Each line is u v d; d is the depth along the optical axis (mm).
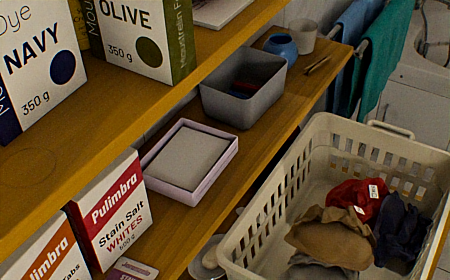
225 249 879
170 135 785
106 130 428
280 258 1071
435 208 1077
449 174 1028
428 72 2115
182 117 849
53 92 447
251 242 980
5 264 467
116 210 593
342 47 1005
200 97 890
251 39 1018
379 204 1019
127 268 621
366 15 1409
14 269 468
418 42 2427
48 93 441
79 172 392
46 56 425
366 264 905
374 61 1292
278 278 946
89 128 431
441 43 2624
